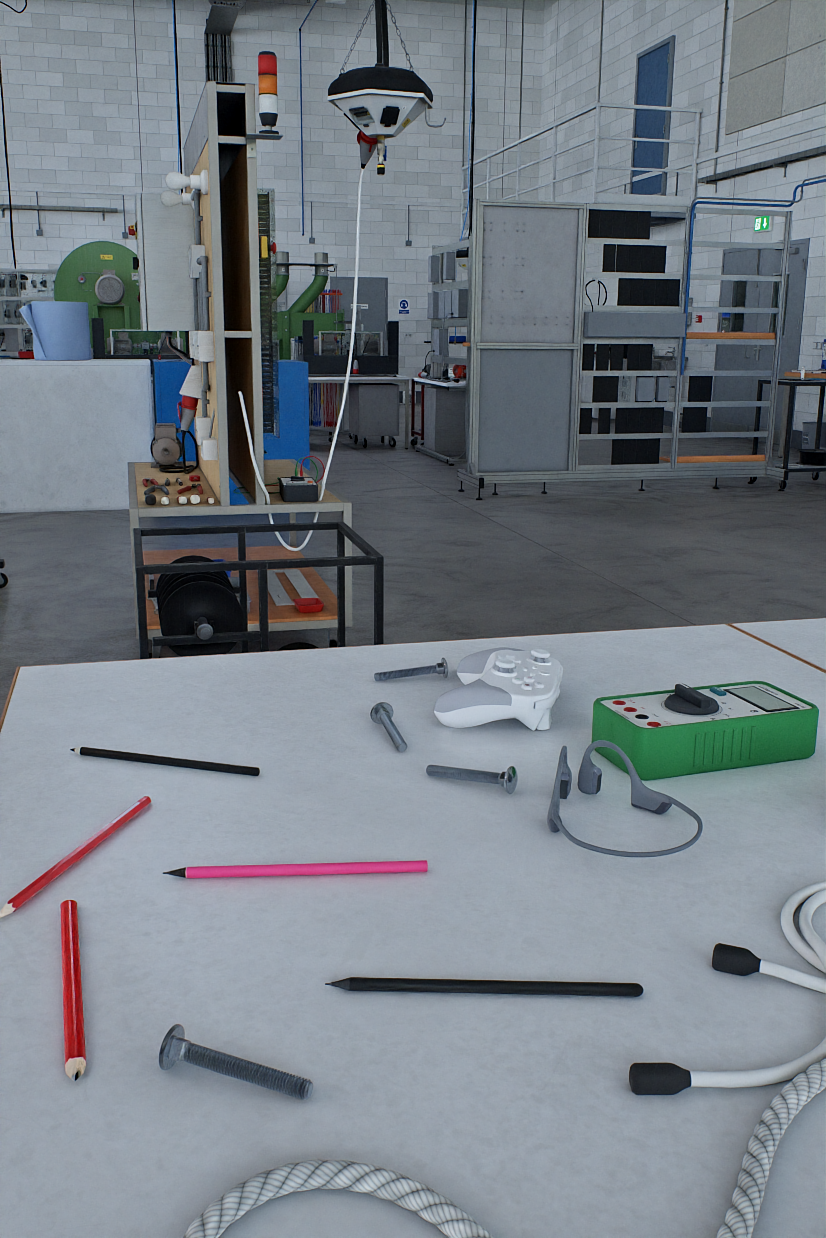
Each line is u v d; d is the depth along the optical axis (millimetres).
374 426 11814
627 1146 498
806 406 11937
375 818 831
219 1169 482
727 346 13423
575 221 8182
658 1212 461
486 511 7719
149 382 7517
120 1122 510
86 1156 489
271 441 7614
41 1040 569
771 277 8647
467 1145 498
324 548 6354
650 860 769
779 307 8720
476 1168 484
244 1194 455
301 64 17777
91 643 4392
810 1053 552
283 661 1224
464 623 4742
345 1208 461
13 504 7488
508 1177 479
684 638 1331
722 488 8974
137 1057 556
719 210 8414
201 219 3959
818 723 1043
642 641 1316
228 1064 534
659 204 13883
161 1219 455
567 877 744
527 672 1056
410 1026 583
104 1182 474
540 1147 497
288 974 629
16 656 4210
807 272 11795
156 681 1151
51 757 944
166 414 7401
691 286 14206
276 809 845
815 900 702
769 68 12217
